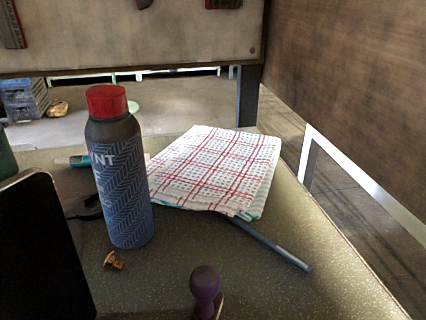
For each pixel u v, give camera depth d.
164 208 0.396
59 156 0.502
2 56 0.444
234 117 2.815
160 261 0.325
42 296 0.210
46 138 2.436
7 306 0.188
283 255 0.325
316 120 0.409
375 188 0.675
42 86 2.864
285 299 0.288
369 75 0.304
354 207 1.764
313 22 0.387
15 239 0.181
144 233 0.332
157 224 0.372
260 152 0.491
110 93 0.259
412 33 0.250
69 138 2.439
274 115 2.864
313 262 0.325
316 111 0.406
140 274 0.310
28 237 0.188
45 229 0.198
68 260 0.222
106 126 0.262
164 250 0.337
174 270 0.315
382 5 0.277
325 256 0.332
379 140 0.301
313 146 0.957
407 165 0.272
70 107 2.980
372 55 0.296
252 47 0.530
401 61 0.264
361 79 0.315
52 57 0.461
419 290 1.307
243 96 0.587
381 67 0.287
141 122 2.704
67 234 0.215
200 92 3.374
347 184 1.953
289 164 2.147
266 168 0.452
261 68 0.570
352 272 0.315
